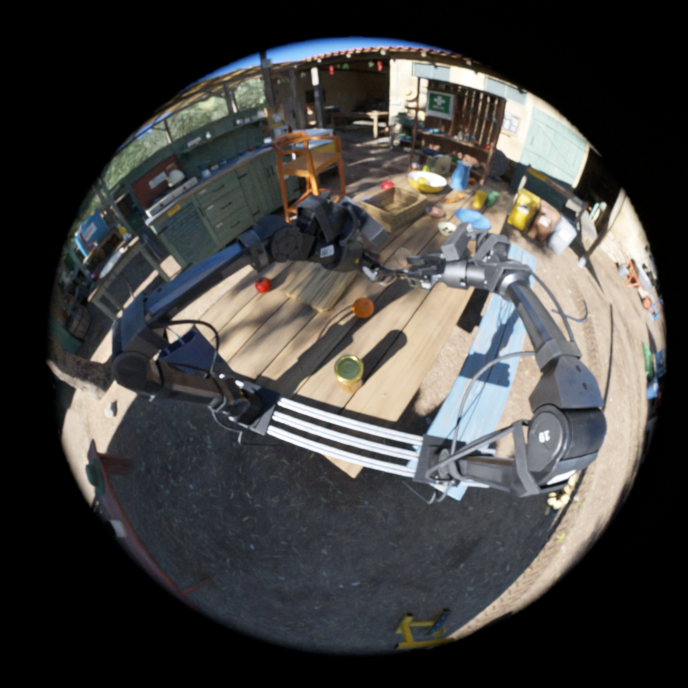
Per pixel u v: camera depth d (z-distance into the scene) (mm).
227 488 1087
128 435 1180
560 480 137
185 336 1221
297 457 1194
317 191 1585
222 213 1731
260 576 806
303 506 1060
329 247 333
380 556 906
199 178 1454
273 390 614
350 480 1132
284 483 1122
